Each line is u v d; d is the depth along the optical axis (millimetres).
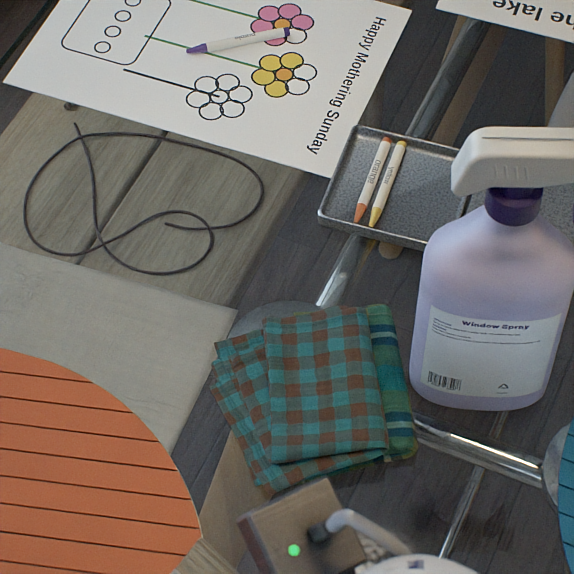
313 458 991
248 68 1233
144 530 955
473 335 952
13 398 1018
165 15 1271
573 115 1202
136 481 977
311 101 1210
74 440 996
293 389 1023
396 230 1127
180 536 953
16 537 952
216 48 1241
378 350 1046
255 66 1235
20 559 942
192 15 1271
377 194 1139
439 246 919
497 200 866
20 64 1234
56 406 1012
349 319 1054
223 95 1214
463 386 1003
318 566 622
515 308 925
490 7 1280
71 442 995
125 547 949
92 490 973
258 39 1247
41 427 1004
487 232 892
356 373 1021
